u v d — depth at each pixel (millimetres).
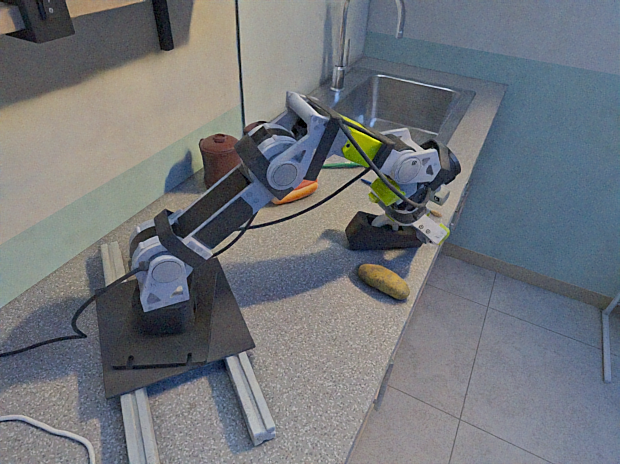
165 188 963
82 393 582
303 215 915
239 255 809
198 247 539
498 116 1683
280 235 860
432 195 748
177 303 581
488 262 2081
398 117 1666
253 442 532
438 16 1584
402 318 707
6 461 512
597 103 1501
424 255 831
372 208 945
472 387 1602
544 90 1556
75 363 617
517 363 1692
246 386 573
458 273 2077
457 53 1625
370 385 609
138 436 516
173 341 600
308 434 552
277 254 816
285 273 777
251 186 526
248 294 734
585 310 1924
